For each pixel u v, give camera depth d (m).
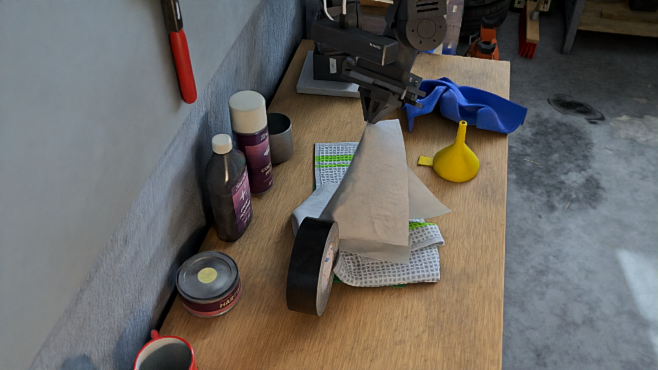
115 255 0.812
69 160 0.643
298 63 1.491
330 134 1.295
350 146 1.262
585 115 2.779
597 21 3.062
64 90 0.617
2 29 0.520
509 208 2.370
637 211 2.350
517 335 1.968
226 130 1.167
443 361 0.912
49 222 0.624
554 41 3.233
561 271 2.149
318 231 0.904
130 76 0.740
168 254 0.982
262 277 1.028
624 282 2.112
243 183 1.039
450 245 1.072
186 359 0.872
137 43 0.745
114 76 0.705
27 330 0.615
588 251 2.212
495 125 1.267
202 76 0.955
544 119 2.762
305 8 1.624
